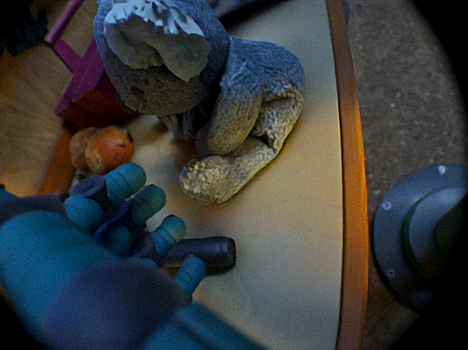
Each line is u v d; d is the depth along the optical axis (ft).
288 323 0.552
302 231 0.623
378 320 2.283
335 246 0.560
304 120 0.747
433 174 2.372
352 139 0.632
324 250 0.572
